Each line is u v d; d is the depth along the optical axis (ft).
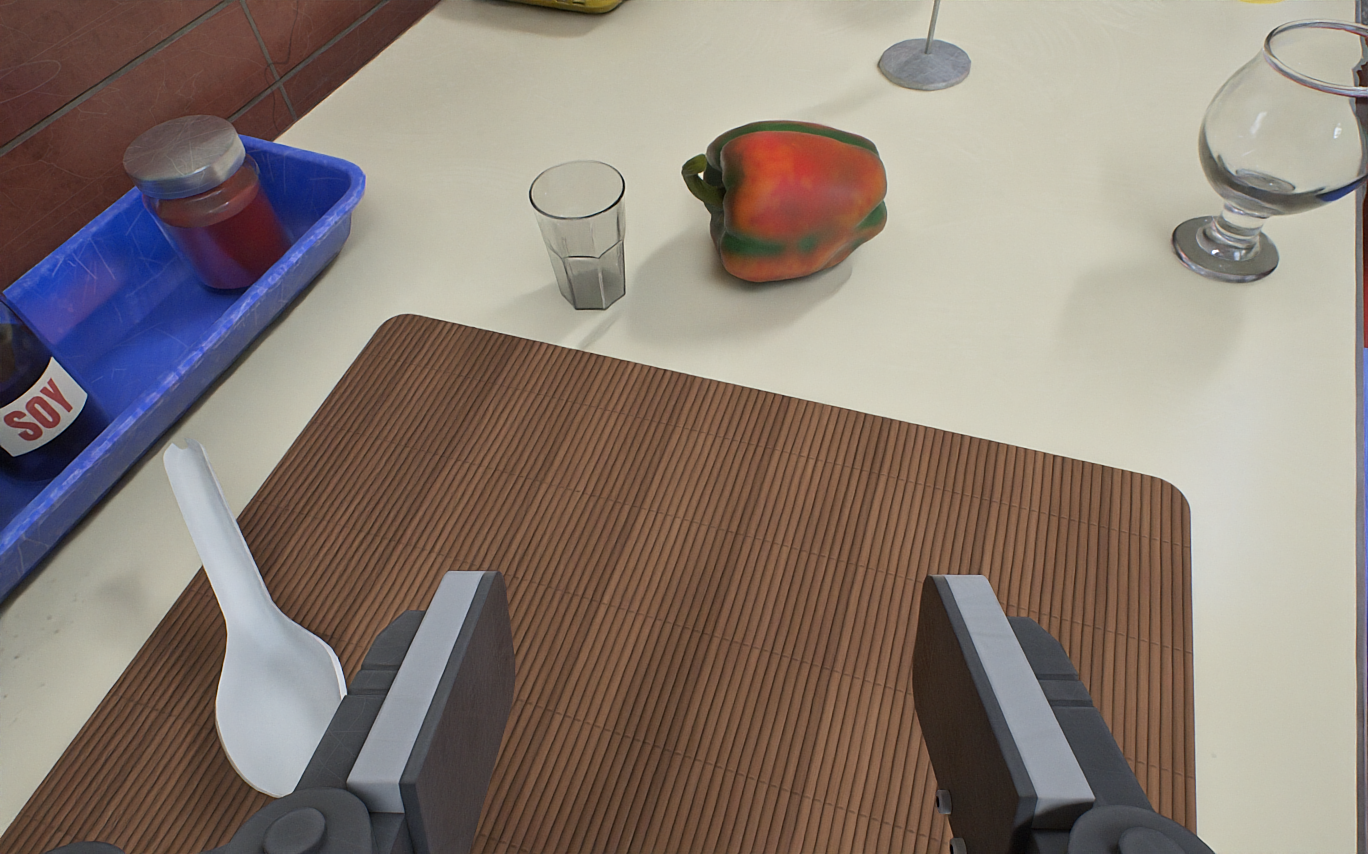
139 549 1.178
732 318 1.377
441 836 0.291
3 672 1.078
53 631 1.109
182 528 1.195
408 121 1.783
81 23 1.501
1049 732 0.277
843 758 0.942
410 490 1.197
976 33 1.856
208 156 1.299
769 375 1.299
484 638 0.347
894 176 1.573
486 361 1.338
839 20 1.925
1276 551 1.072
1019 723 0.281
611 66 1.866
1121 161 1.559
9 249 1.512
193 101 1.739
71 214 1.590
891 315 1.359
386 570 1.122
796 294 1.401
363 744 0.297
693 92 1.783
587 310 1.409
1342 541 1.075
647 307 1.404
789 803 0.917
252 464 1.256
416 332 1.387
